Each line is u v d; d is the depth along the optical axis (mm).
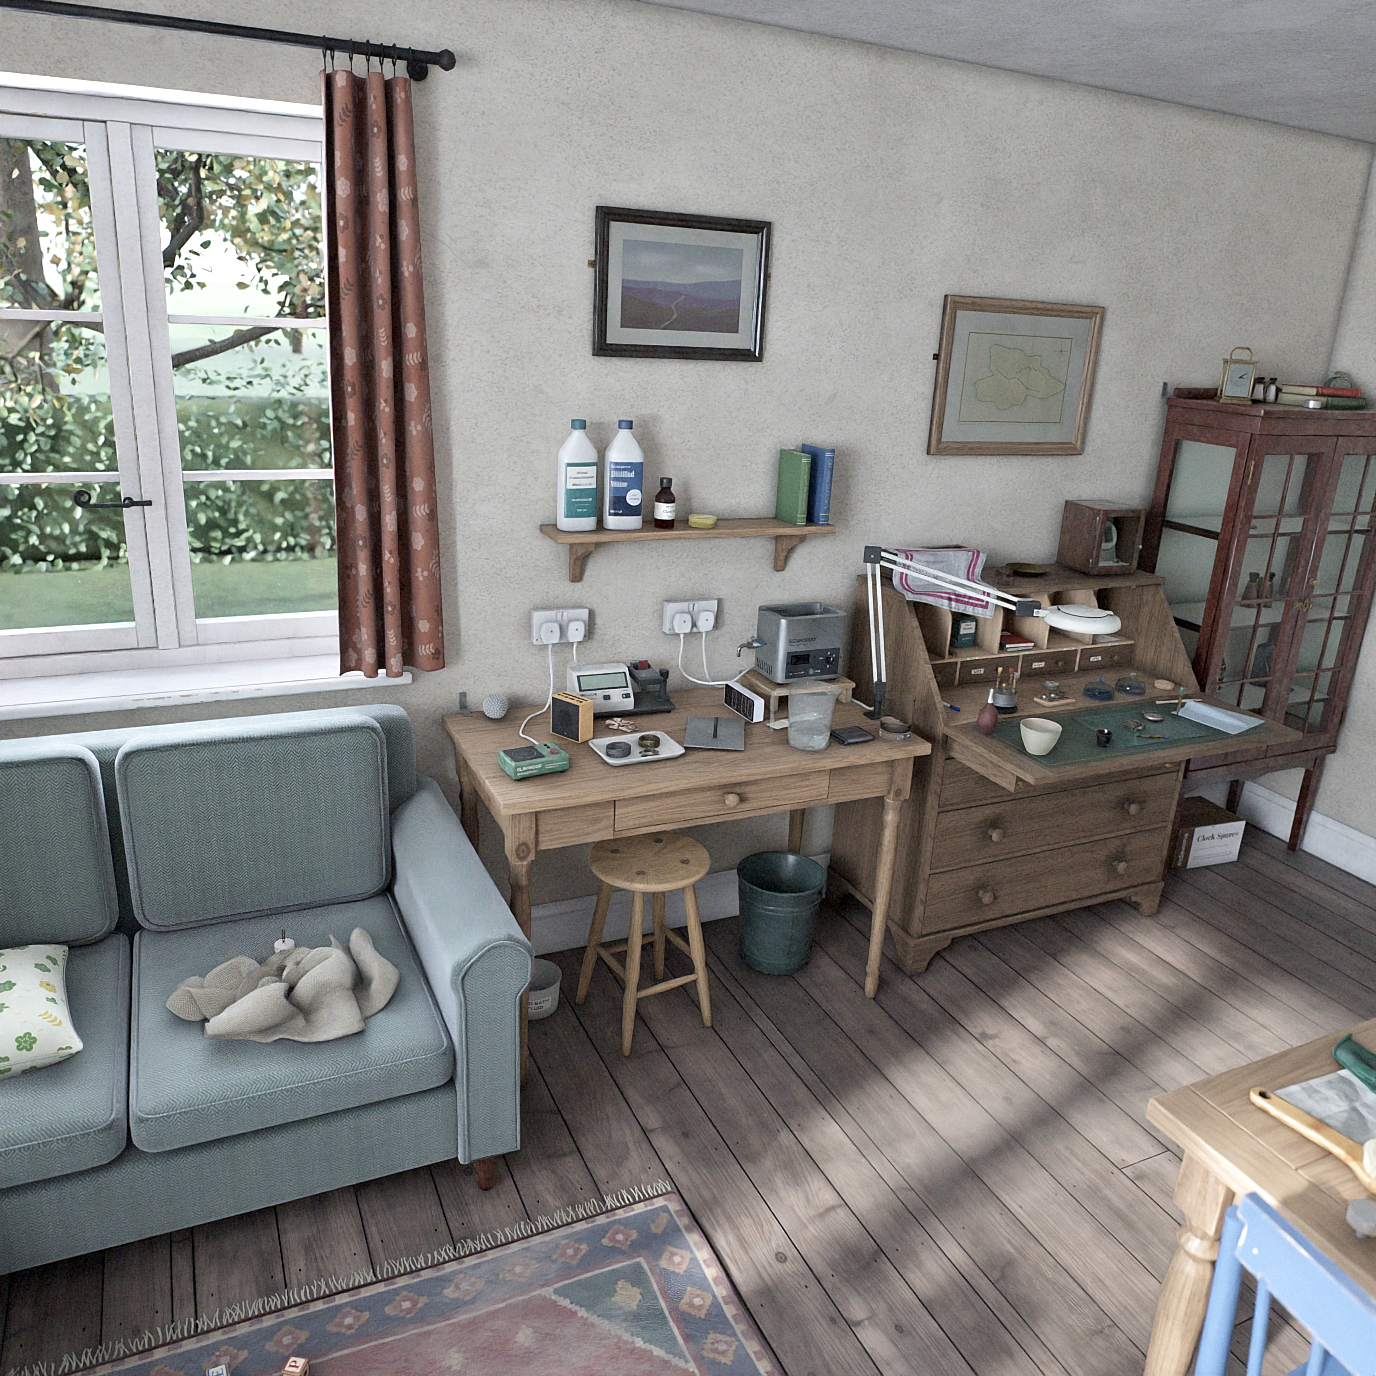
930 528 3262
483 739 2618
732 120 2630
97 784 2185
